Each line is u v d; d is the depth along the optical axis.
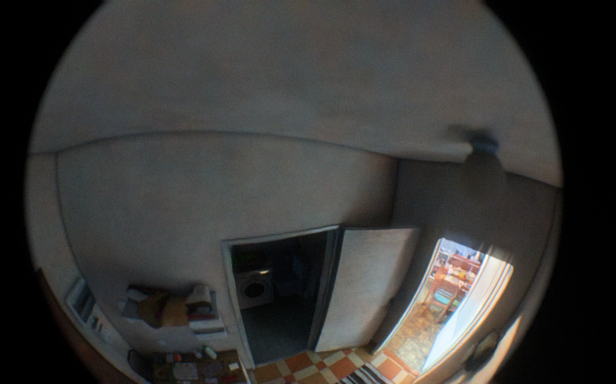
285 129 0.717
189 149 0.691
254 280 2.267
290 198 1.002
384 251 1.251
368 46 0.131
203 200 0.772
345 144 1.057
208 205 0.789
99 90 0.105
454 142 0.411
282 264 3.141
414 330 1.600
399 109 0.306
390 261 1.278
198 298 0.712
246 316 2.170
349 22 0.097
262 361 1.384
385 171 1.411
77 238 0.350
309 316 2.279
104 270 0.481
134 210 0.592
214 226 0.823
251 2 0.074
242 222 0.893
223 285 0.904
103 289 0.458
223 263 0.882
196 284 0.818
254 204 0.906
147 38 0.073
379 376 0.995
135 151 0.548
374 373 1.068
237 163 0.819
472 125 0.218
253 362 1.222
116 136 0.462
